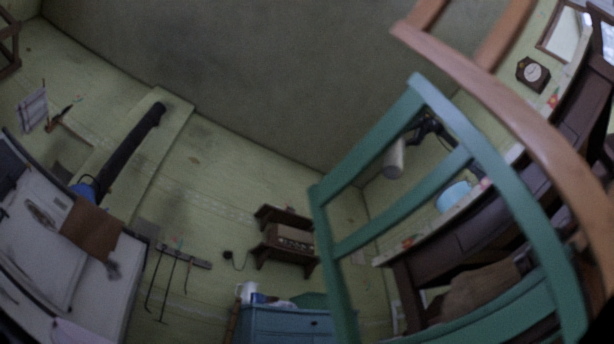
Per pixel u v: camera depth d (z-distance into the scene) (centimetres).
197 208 159.5
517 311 8.9
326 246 43.0
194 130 223.1
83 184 75.2
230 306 109.2
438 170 31.0
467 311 18.6
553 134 11.0
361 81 228.5
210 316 96.4
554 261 8.6
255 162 239.5
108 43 199.9
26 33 135.0
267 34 204.8
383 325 137.3
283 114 246.6
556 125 32.4
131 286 49.4
